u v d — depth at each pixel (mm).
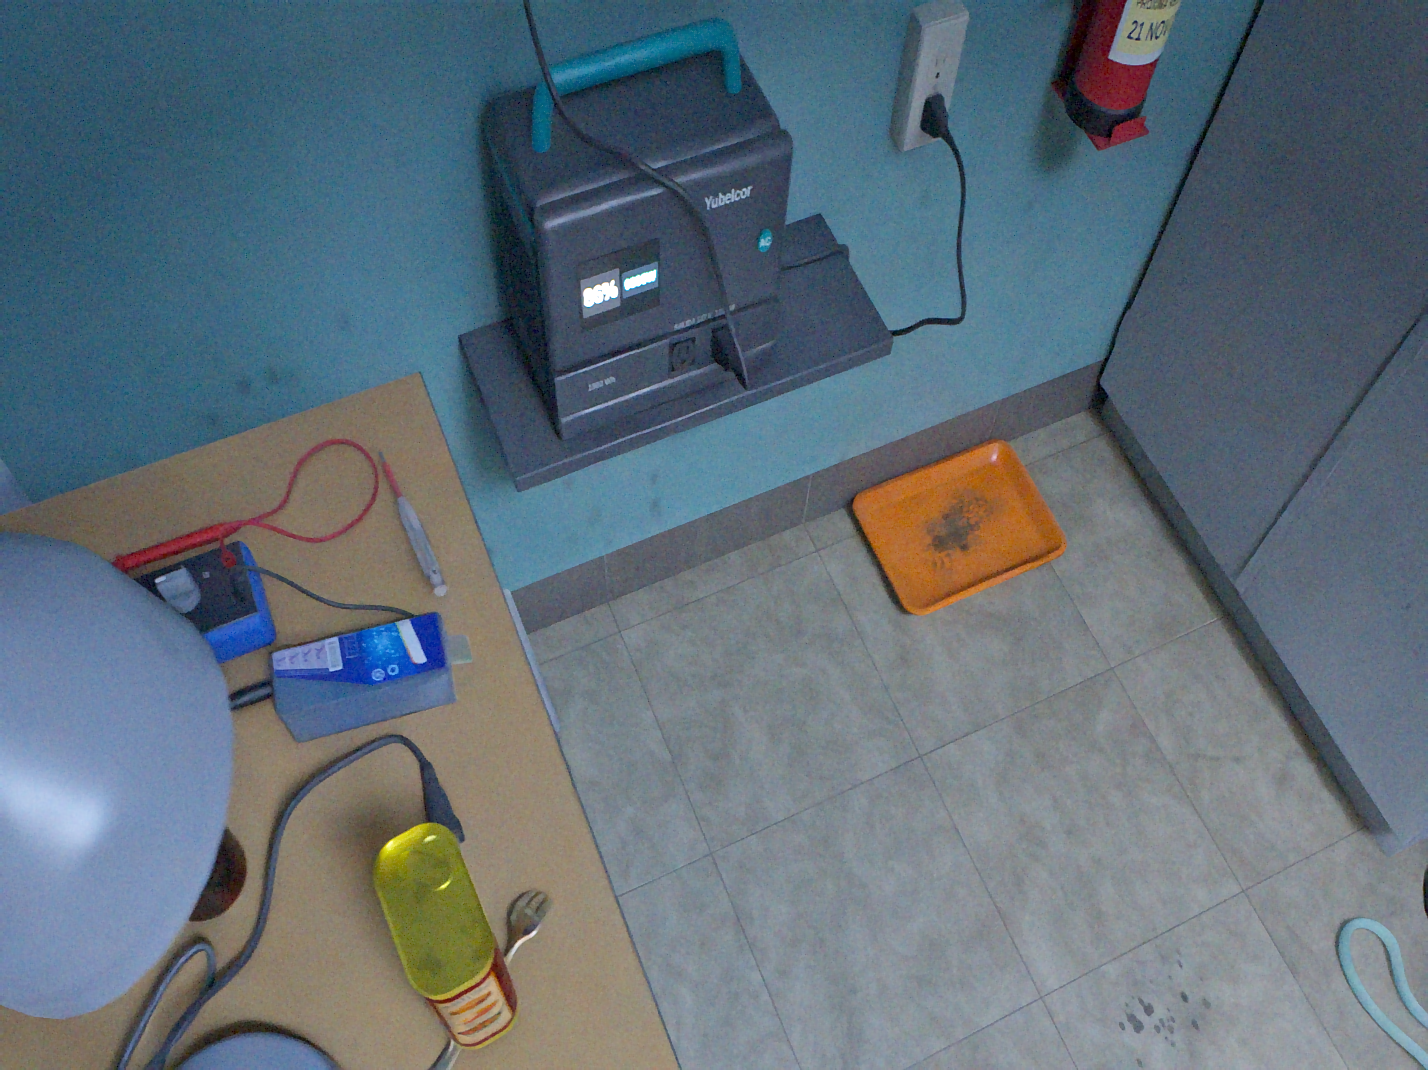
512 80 990
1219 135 1417
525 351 1151
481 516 1412
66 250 933
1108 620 1708
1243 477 1560
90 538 686
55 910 228
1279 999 1492
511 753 643
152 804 236
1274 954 1516
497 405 1142
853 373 1518
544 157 934
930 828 1564
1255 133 1366
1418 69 1156
